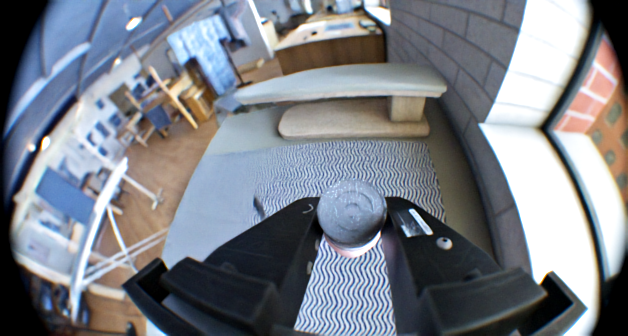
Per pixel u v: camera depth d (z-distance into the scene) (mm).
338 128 414
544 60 92
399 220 71
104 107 2940
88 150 2546
